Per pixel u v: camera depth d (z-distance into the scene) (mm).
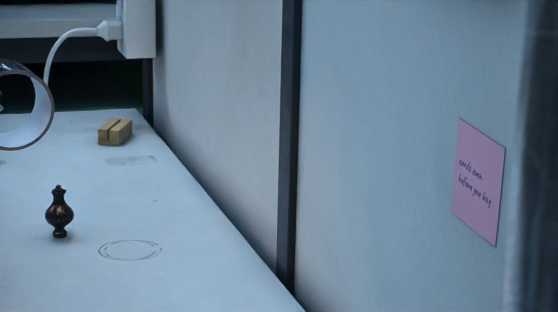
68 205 1463
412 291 1061
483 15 902
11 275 1350
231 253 1436
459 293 973
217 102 1629
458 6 939
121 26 1900
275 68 1381
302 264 1340
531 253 287
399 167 1068
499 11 879
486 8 897
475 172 930
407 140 1048
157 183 1677
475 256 942
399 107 1059
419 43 1011
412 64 1027
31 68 3088
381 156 1105
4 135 1021
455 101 955
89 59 2104
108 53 2112
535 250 286
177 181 1689
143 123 1969
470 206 942
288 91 1314
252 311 1280
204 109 1697
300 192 1329
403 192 1064
